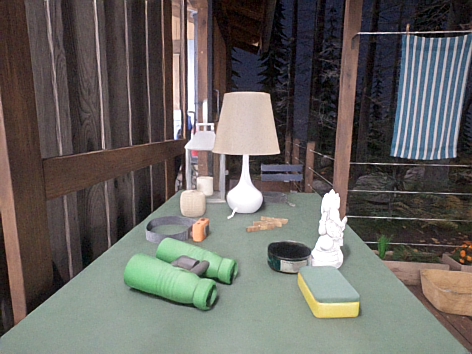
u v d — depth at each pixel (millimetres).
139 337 354
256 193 873
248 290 462
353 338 357
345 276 509
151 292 431
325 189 4722
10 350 333
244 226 766
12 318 490
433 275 1895
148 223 713
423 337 362
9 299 483
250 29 3606
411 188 5111
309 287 419
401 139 1936
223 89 3315
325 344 347
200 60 2455
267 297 443
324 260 532
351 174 7444
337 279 438
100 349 334
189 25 4321
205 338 354
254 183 5715
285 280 494
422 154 1933
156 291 424
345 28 1979
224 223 788
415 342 353
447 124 1892
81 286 465
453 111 1877
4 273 471
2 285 468
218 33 2762
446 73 1841
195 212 831
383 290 466
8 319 483
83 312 400
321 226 524
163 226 756
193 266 455
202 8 2381
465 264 2005
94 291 452
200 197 834
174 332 364
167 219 769
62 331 363
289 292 457
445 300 1659
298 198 1082
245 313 404
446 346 348
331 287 416
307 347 342
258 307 418
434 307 1739
